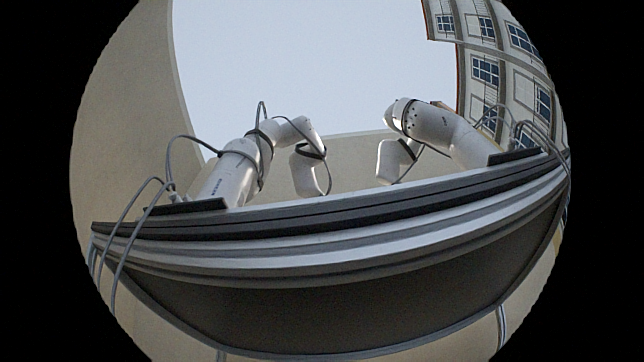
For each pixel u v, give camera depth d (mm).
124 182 1086
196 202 262
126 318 586
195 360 607
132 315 698
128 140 1144
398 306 333
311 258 183
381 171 760
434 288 305
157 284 321
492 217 168
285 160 2193
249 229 211
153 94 1432
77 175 490
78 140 478
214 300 319
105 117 823
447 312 424
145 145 1372
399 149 787
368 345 545
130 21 662
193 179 2135
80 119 455
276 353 635
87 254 176
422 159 1889
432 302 347
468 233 165
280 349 565
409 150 789
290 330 398
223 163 441
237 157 466
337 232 203
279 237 211
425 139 476
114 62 745
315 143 779
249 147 507
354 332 418
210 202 261
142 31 977
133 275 329
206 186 377
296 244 199
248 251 203
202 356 649
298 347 526
